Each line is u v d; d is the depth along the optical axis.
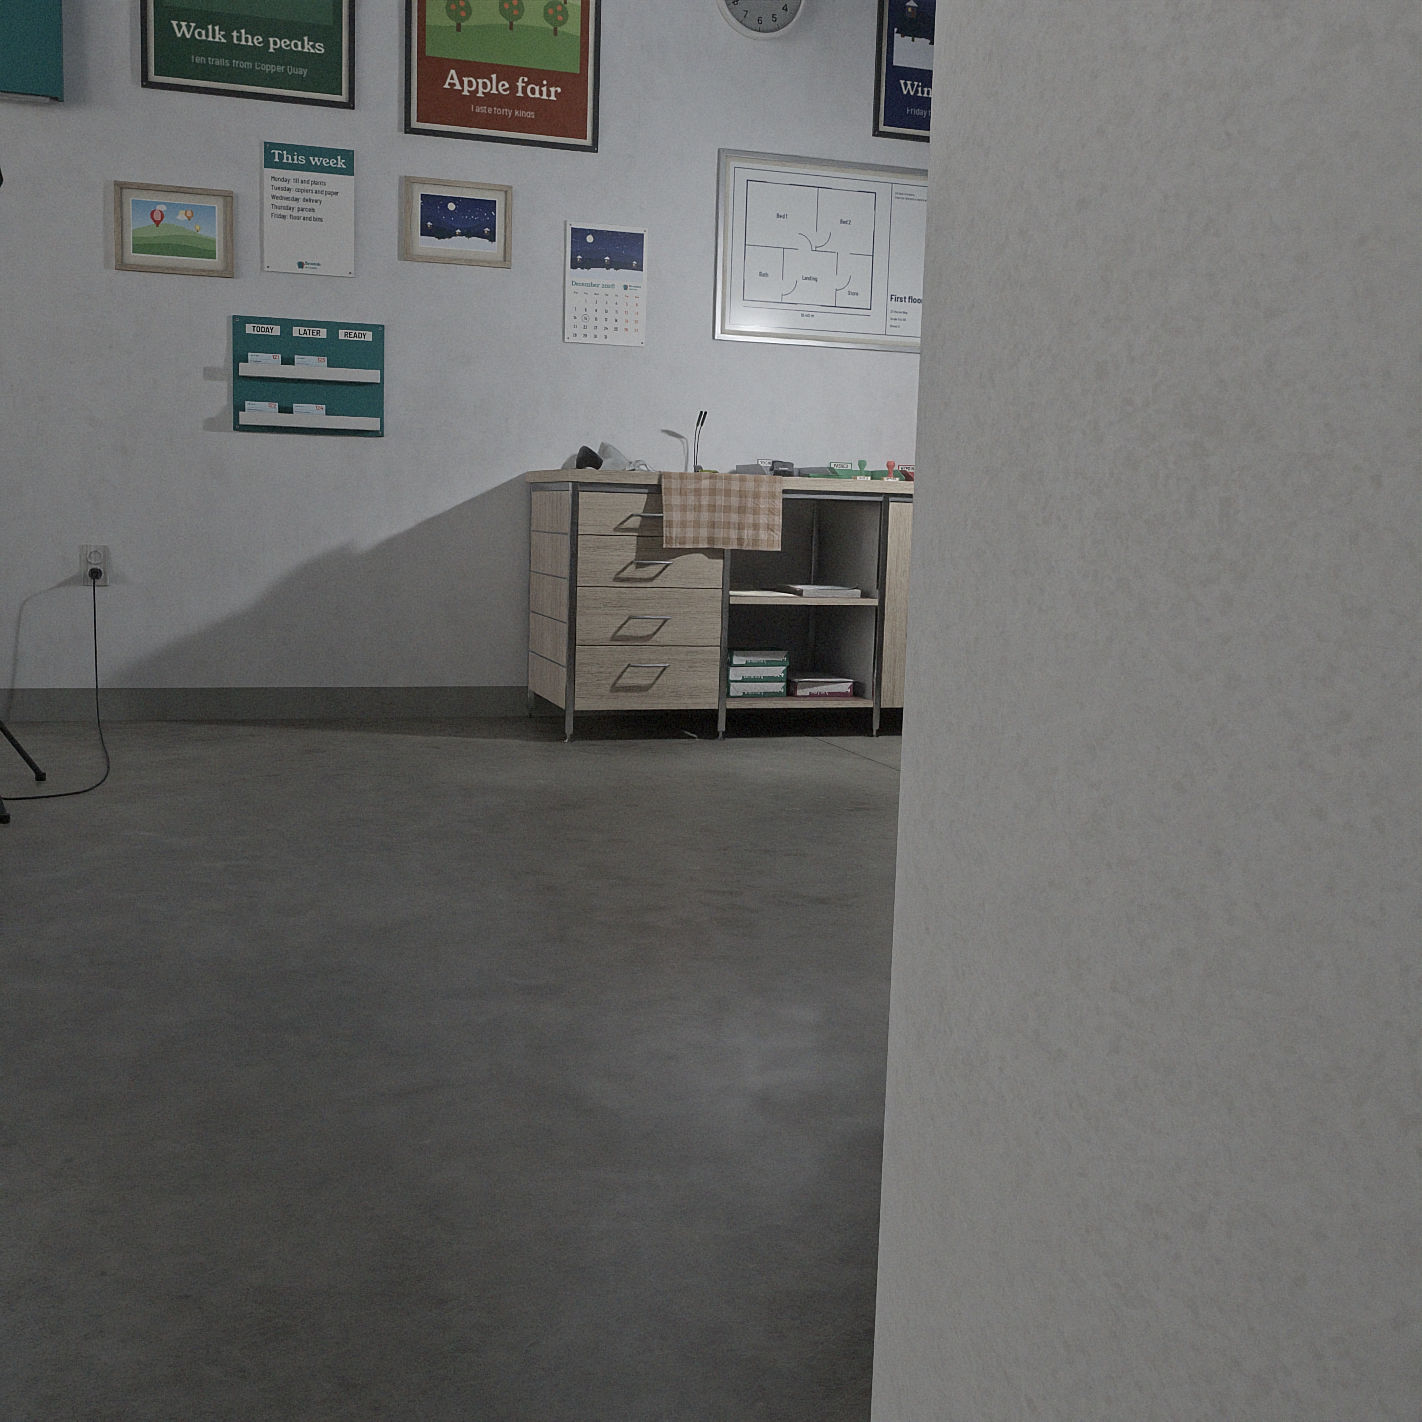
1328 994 0.506
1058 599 0.606
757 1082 2.132
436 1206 1.726
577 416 5.693
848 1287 1.573
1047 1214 0.620
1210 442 0.533
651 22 5.596
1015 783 0.637
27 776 4.243
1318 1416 0.517
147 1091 2.033
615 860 3.450
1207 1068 0.544
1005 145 0.642
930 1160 0.723
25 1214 1.677
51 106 5.049
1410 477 0.476
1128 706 0.570
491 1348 1.439
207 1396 1.348
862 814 4.069
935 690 0.723
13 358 5.107
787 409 5.932
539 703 5.780
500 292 5.554
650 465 5.798
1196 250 0.535
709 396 5.833
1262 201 0.511
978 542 0.668
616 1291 1.551
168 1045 2.205
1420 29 0.466
